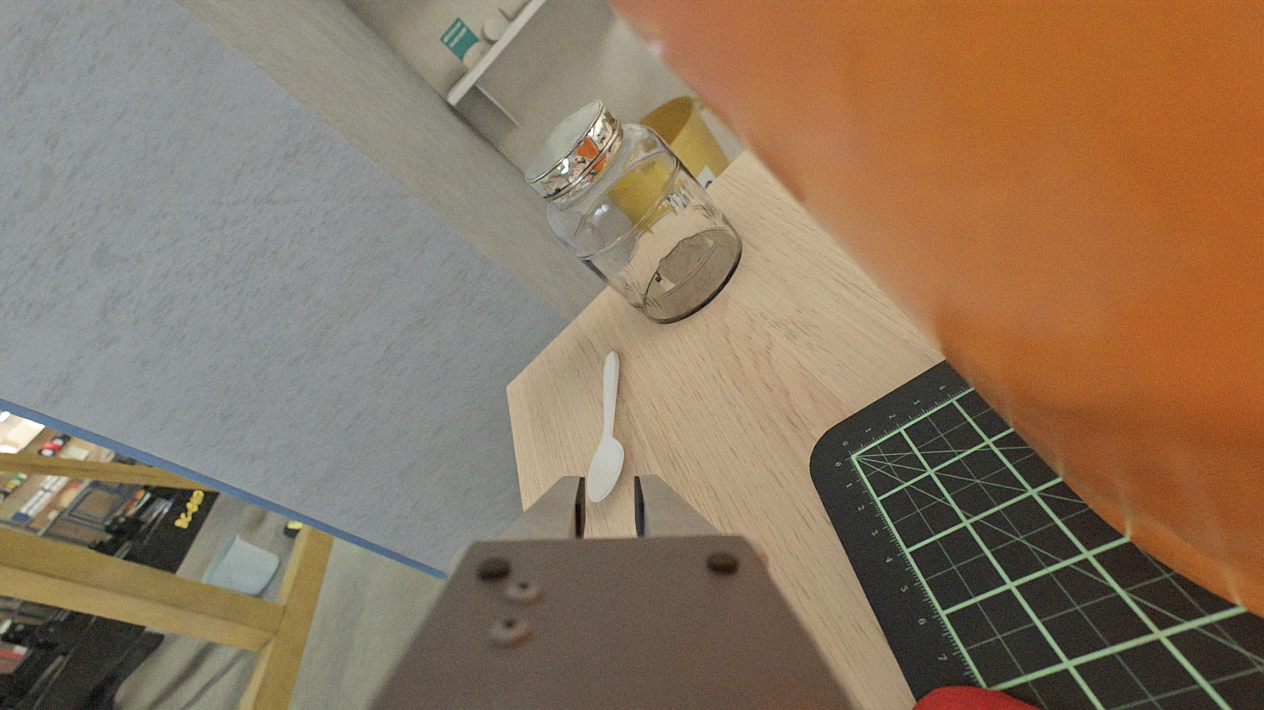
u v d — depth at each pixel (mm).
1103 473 114
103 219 509
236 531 4232
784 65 53
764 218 434
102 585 1504
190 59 471
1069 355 73
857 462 258
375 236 577
